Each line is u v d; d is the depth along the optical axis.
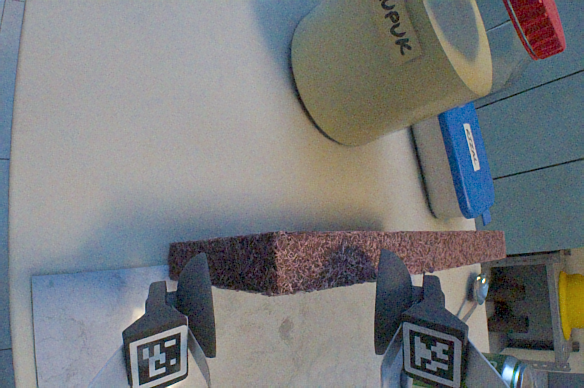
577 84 1.113
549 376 3.111
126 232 0.201
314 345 0.278
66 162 0.185
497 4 1.335
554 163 1.187
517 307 1.635
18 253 0.163
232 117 0.264
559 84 1.164
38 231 0.171
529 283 1.594
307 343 0.274
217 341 0.225
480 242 0.241
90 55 0.201
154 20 0.233
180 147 0.232
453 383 0.096
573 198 1.135
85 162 0.192
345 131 0.313
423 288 0.122
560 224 1.170
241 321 0.239
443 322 0.095
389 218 0.379
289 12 0.326
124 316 0.191
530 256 1.350
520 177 1.287
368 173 0.367
